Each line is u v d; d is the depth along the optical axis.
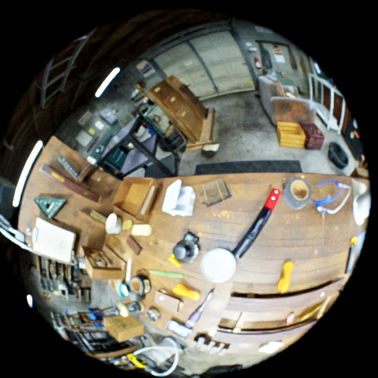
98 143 2.682
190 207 0.431
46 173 0.322
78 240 0.516
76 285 1.581
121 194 0.699
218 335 0.136
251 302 0.168
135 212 0.610
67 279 1.469
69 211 0.487
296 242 0.208
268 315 0.130
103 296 1.497
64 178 0.426
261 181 0.353
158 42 1.078
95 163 2.373
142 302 0.350
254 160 1.288
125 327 0.677
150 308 0.320
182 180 0.547
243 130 1.580
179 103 1.538
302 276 0.140
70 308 0.965
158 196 0.572
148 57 1.596
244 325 0.148
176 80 1.546
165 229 0.475
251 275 0.244
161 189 0.583
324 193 0.185
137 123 1.098
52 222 0.373
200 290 0.293
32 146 0.767
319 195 0.199
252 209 0.335
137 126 1.169
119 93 2.849
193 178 0.518
